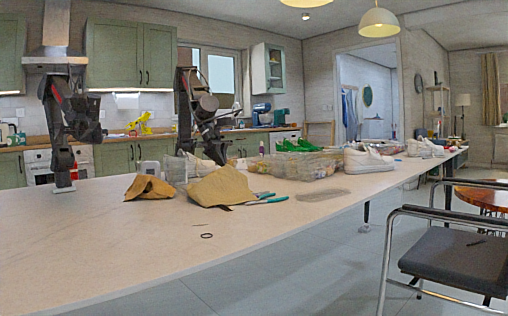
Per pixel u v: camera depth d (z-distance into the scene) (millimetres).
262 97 4255
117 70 2584
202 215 631
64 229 522
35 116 2334
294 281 1637
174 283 1636
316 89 4676
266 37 4252
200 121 858
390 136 7381
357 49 3986
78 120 687
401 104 3558
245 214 631
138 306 1371
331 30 4248
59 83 837
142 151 2559
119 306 1354
